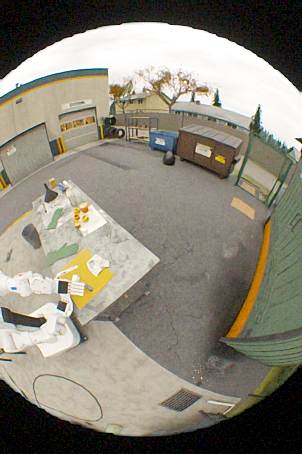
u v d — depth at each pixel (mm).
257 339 478
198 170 3614
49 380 427
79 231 942
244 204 2601
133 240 897
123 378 731
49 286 453
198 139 3045
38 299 1240
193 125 3331
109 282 705
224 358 798
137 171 3388
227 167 2921
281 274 758
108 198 2593
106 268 760
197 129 3083
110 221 1009
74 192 1295
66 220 1019
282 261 854
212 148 2925
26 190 3182
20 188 3387
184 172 3438
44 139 3735
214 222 2194
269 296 744
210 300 1349
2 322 254
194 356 903
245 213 2385
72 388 466
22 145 3027
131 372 797
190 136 3154
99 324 1173
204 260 1719
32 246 1795
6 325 267
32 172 4244
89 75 2982
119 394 544
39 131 3269
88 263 741
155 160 3971
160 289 1479
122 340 1069
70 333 795
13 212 2453
